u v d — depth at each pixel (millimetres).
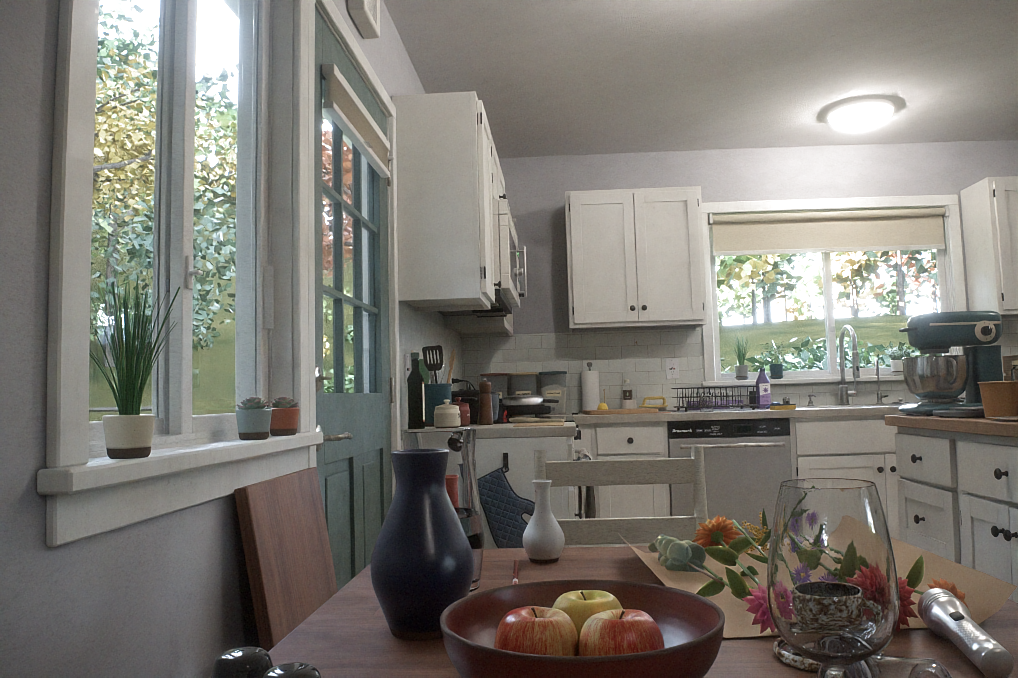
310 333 1824
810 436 3888
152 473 1045
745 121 4169
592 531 1700
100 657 978
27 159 873
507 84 3599
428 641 872
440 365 3012
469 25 3006
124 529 1050
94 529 958
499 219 3244
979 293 4361
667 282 4288
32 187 881
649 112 4007
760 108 3977
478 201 2861
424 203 2857
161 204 1360
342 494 2135
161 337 1342
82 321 943
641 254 4301
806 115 4089
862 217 4550
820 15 2971
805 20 3013
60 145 916
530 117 4041
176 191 1360
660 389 4560
